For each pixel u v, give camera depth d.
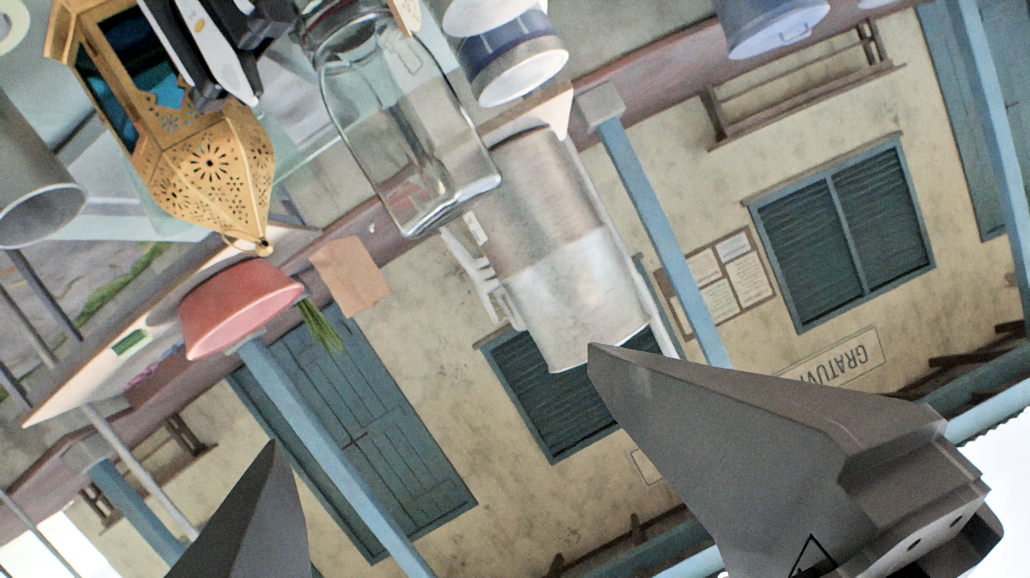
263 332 2.747
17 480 2.625
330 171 2.320
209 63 0.247
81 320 2.336
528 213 0.929
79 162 0.388
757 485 0.111
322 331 2.799
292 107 0.547
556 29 2.197
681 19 2.241
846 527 0.094
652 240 2.805
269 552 0.093
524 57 0.475
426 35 0.565
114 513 4.346
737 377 0.113
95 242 1.808
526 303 1.035
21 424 1.267
